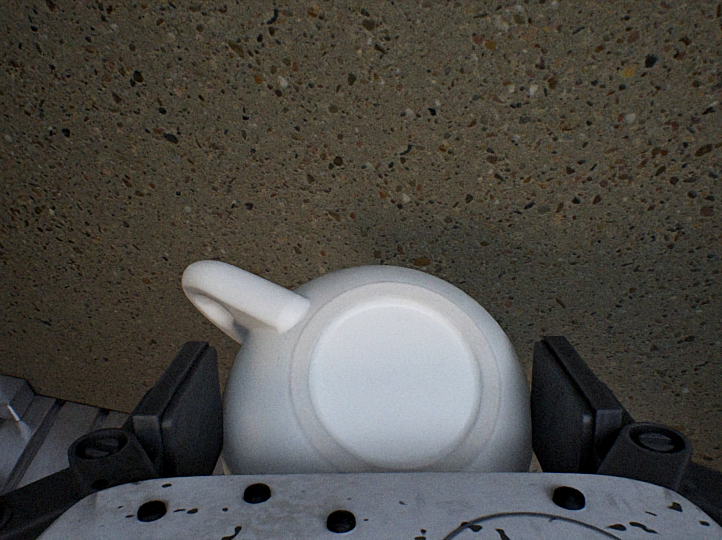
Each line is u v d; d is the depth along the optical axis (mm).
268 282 162
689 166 255
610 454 108
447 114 258
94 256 377
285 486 90
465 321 153
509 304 338
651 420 394
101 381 499
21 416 522
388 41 239
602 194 273
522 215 290
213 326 409
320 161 289
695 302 311
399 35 237
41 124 305
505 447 144
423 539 76
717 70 224
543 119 251
